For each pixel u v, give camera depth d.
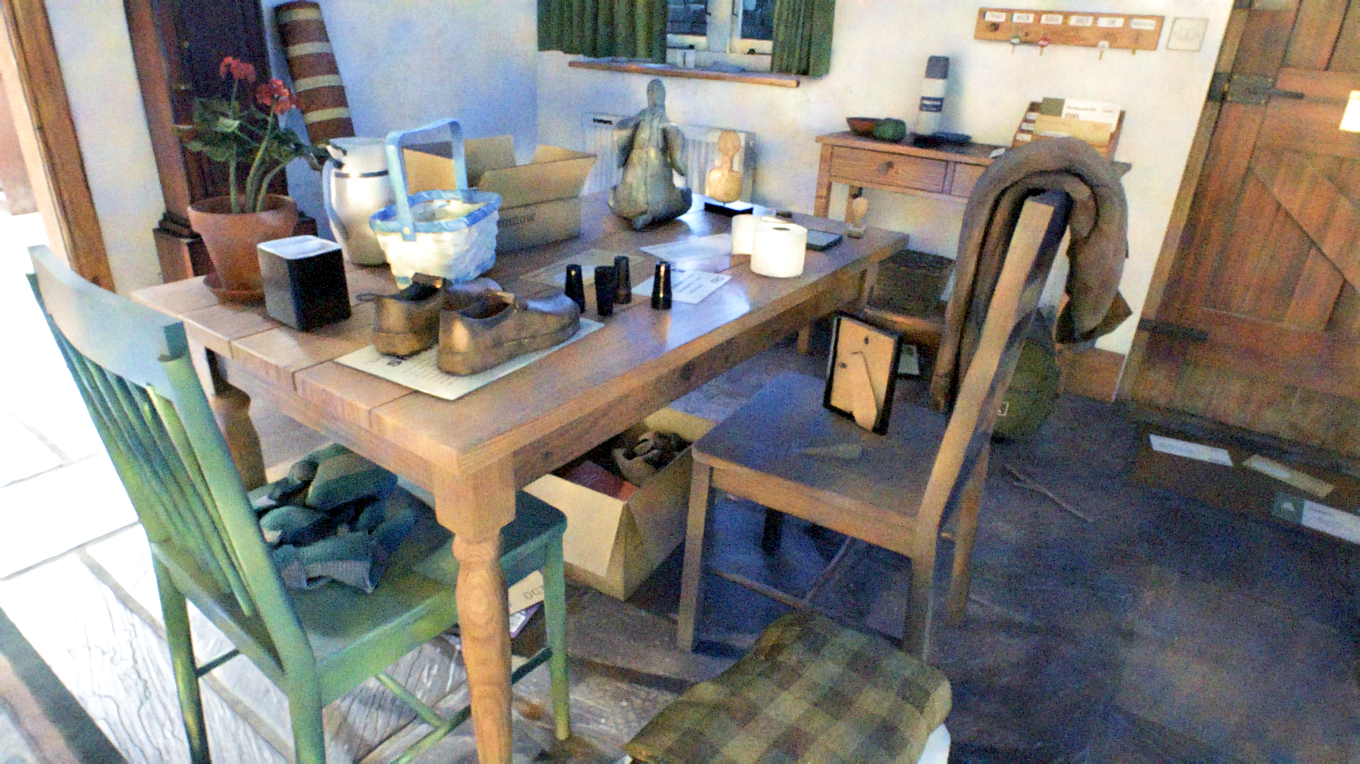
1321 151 2.193
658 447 1.898
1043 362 2.275
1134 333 2.637
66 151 2.311
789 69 2.936
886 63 2.802
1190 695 1.500
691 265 1.352
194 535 0.928
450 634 1.571
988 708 1.454
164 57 2.281
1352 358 2.303
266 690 1.418
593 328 1.052
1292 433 2.476
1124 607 1.733
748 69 3.440
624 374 0.931
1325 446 2.433
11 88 2.240
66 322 0.800
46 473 2.030
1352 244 2.220
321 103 2.699
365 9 2.974
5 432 2.203
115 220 2.491
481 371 0.891
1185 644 1.629
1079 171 1.035
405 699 1.158
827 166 2.690
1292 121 2.210
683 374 1.149
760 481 1.341
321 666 0.890
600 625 1.614
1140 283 2.553
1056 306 2.731
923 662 0.996
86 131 2.356
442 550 1.084
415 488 1.221
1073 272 1.148
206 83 2.398
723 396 2.633
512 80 3.657
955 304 1.131
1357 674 1.566
